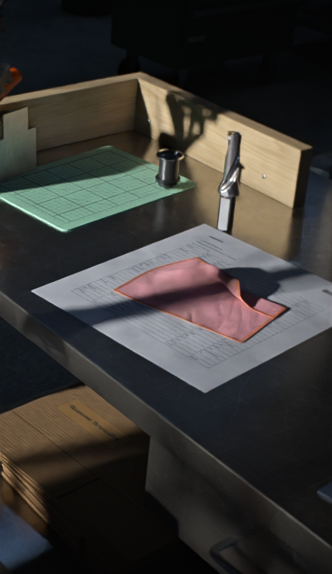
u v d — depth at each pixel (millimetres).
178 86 4586
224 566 1193
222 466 1188
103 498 1890
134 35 4653
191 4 4368
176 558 1834
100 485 1920
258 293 1519
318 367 1358
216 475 1202
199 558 1857
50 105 1926
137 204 1761
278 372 1346
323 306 1492
